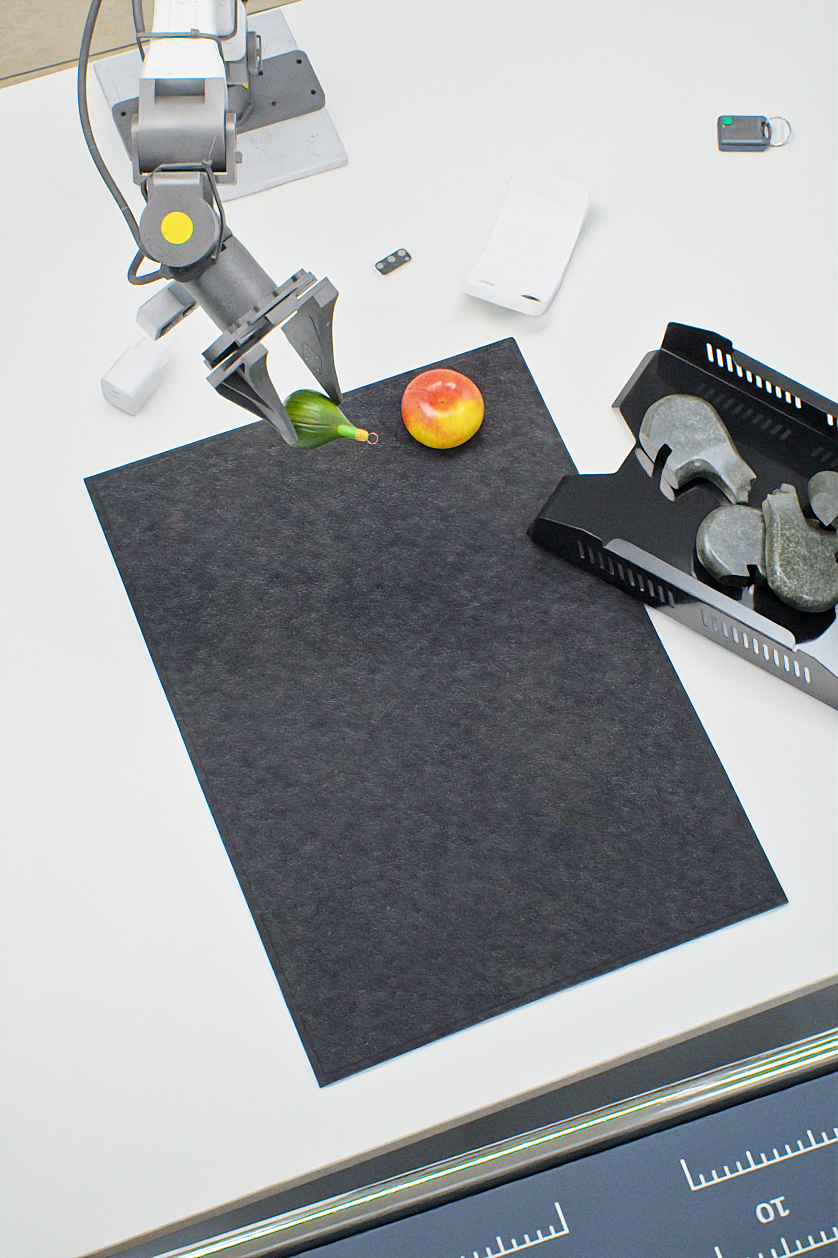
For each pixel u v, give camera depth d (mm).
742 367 2364
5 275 2477
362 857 2218
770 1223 1962
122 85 2564
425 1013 2158
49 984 2168
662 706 2285
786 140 2555
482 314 2466
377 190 2528
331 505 2368
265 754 2258
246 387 2091
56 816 2234
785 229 2516
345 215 2514
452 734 2270
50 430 2403
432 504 2370
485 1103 2129
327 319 2072
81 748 2262
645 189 2533
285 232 2504
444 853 2221
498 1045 2151
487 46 2608
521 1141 1987
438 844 2224
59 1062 2138
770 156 2554
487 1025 2158
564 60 2602
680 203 2527
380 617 2319
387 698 2284
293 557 2344
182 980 2171
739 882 2213
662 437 2369
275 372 2434
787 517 2317
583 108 2576
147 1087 2130
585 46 2610
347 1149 2110
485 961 2179
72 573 2338
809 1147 1988
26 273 2479
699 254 2501
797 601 2284
